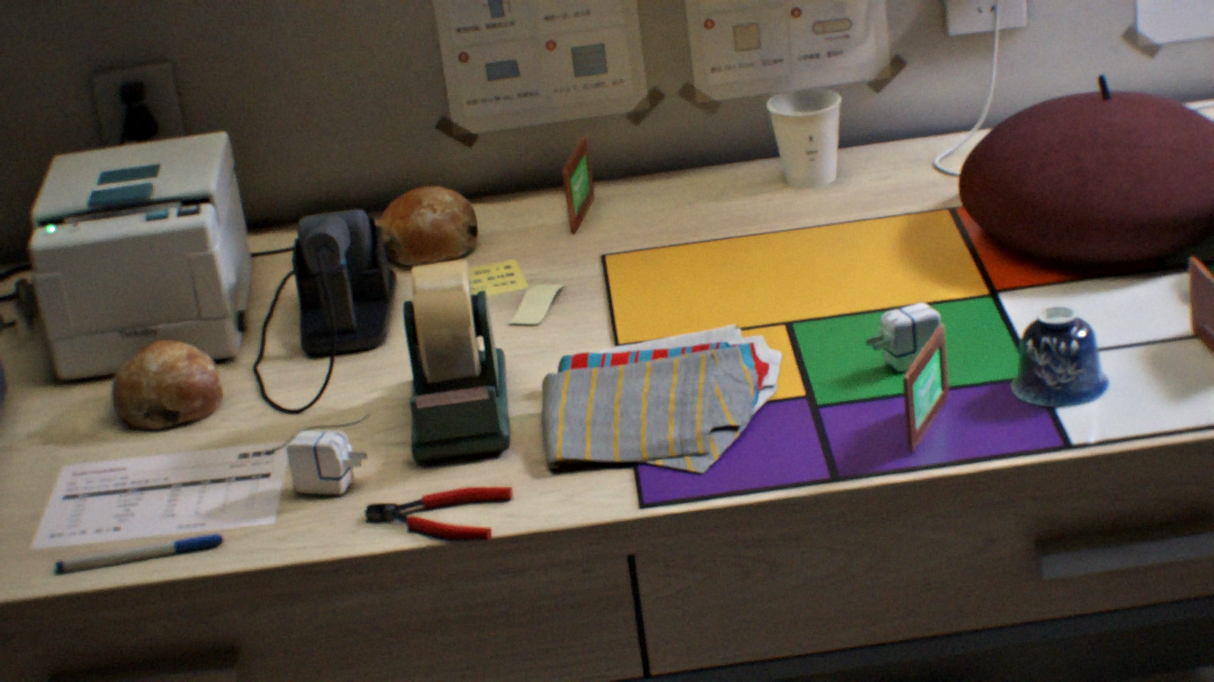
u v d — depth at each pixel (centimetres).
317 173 262.2
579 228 251.6
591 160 263.6
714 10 257.2
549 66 258.7
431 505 201.6
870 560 203.6
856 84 261.9
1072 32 260.9
